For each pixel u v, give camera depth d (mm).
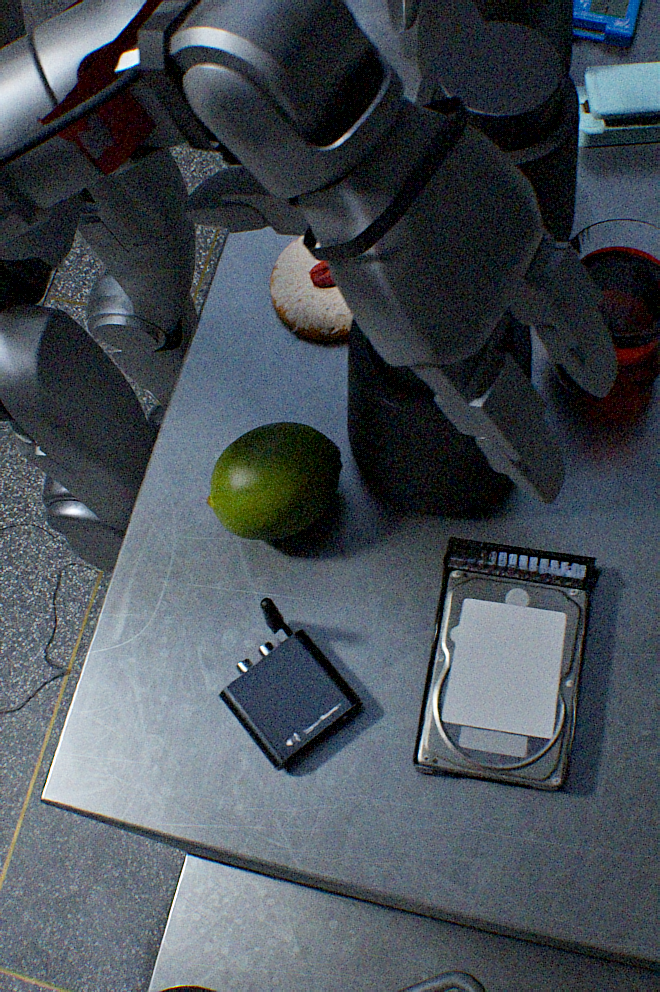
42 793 574
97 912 1364
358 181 374
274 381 646
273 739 556
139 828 563
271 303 665
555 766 537
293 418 636
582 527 596
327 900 900
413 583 595
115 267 1111
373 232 375
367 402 525
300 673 567
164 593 606
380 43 729
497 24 551
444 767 543
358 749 566
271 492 558
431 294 391
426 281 389
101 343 1655
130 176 967
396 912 891
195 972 889
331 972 879
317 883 677
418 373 422
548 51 542
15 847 1402
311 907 899
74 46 370
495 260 407
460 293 398
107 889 1373
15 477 1590
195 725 579
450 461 541
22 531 1559
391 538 605
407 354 409
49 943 1355
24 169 386
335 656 585
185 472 631
